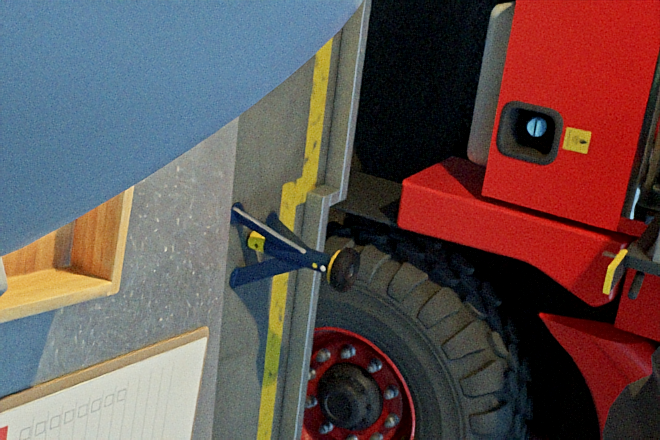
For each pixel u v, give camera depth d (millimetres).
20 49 114
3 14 109
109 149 136
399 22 4146
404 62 4299
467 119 5172
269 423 2964
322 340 3390
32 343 731
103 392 815
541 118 2649
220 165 886
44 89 121
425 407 3084
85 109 126
